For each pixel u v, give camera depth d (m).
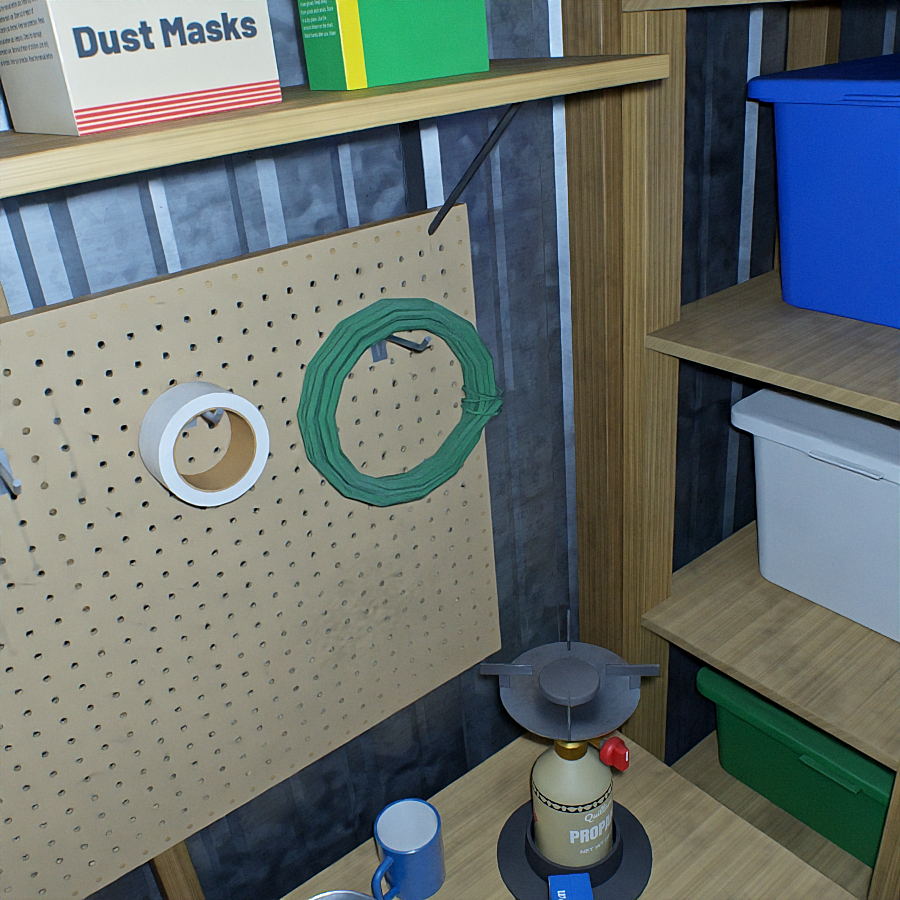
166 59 0.517
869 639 1.215
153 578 0.802
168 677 0.845
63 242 0.754
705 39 1.174
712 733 1.672
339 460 0.836
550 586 1.325
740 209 1.356
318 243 0.803
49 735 0.783
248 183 0.847
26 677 0.753
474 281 1.048
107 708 0.813
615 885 1.030
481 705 1.321
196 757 0.896
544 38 1.017
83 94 0.492
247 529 0.850
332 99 0.558
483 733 1.347
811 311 1.137
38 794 0.794
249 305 0.779
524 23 0.977
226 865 1.103
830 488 1.186
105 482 0.745
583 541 1.315
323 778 1.147
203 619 0.850
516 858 1.078
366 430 0.904
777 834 1.453
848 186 1.024
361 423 0.897
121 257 0.782
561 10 1.000
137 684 0.825
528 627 1.322
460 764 1.323
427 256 0.885
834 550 1.224
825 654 1.197
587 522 1.292
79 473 0.728
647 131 1.002
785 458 1.228
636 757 1.219
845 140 1.003
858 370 0.954
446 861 1.095
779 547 1.306
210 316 0.759
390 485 0.883
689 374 1.383
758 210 1.366
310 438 0.811
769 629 1.256
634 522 1.252
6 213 0.712
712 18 1.168
